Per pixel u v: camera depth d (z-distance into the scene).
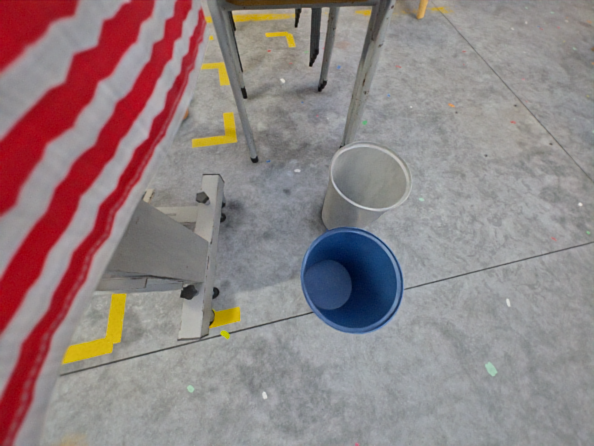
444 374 0.559
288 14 1.246
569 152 0.924
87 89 0.050
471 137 0.924
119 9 0.055
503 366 0.575
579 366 0.586
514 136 0.943
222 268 0.634
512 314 0.632
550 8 1.495
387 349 0.574
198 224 0.555
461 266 0.683
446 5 1.416
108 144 0.058
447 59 1.157
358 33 1.209
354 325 0.375
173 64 0.080
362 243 0.456
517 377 0.566
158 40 0.071
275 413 0.506
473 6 1.434
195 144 0.816
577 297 0.665
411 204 0.766
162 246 0.344
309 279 0.633
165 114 0.078
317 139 0.865
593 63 1.232
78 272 0.056
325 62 0.835
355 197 0.726
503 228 0.749
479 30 1.307
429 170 0.835
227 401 0.509
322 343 0.571
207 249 0.528
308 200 0.747
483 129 0.949
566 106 1.054
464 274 0.677
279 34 1.155
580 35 1.361
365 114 0.942
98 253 0.061
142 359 0.532
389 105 0.976
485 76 1.115
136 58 0.062
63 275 0.052
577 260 0.716
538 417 0.534
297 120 0.901
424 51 1.175
